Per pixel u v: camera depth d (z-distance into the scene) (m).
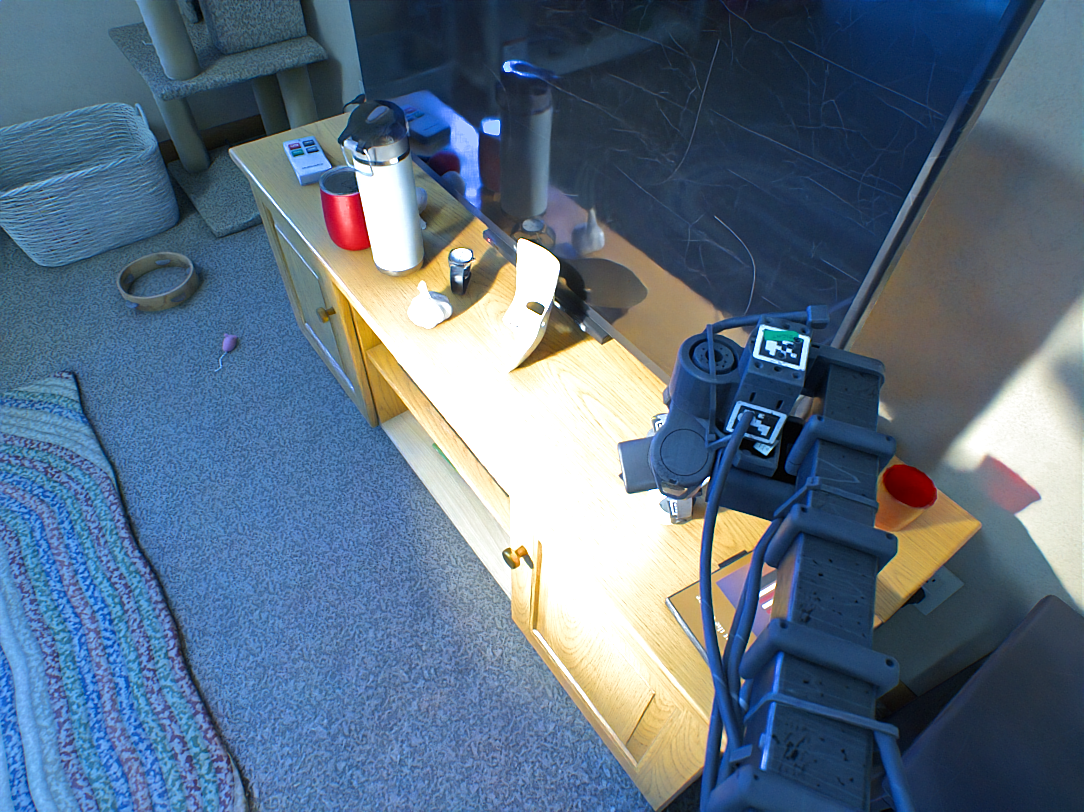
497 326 0.992
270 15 1.788
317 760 1.113
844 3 0.455
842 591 0.309
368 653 1.229
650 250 0.745
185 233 2.009
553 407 0.896
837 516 0.327
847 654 0.281
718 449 0.459
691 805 1.087
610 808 1.081
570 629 0.938
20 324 1.744
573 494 0.811
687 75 0.592
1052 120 0.612
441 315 0.965
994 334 0.744
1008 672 0.648
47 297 1.812
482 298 1.030
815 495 0.344
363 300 1.020
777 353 0.392
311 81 2.174
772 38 0.509
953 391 0.817
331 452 1.513
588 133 0.739
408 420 1.468
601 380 0.930
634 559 0.758
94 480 1.428
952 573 0.945
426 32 0.921
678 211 0.680
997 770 0.593
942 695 0.776
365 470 1.485
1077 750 0.606
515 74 0.799
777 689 0.278
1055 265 0.664
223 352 1.700
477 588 1.317
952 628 0.995
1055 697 0.635
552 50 0.724
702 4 0.546
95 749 1.105
